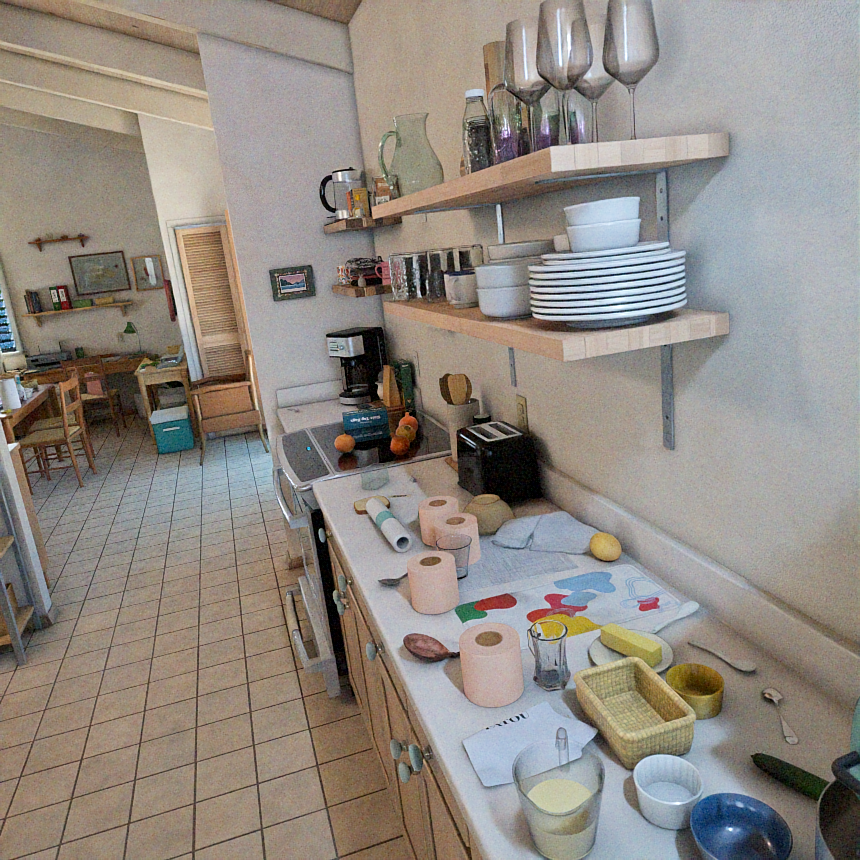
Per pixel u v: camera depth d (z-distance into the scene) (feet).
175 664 10.255
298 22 10.927
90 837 7.271
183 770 8.082
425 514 6.010
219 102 10.969
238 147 11.186
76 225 26.543
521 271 4.670
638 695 3.843
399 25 8.730
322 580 8.436
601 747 3.546
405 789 5.843
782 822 2.798
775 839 2.829
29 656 10.934
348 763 7.897
